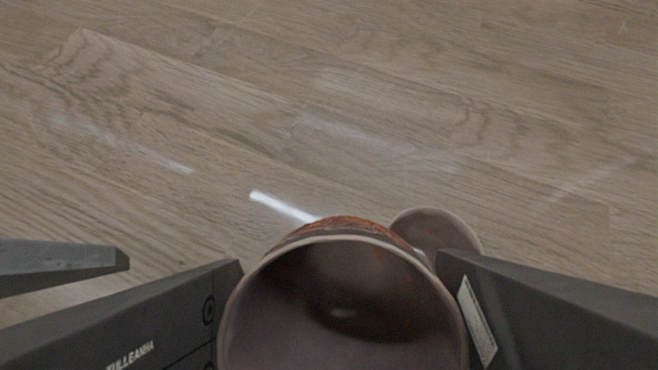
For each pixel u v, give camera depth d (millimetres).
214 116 329
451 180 301
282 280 131
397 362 114
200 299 79
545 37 399
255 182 295
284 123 327
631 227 284
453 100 347
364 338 132
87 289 249
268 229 275
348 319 142
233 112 332
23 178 291
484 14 417
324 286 144
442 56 379
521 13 420
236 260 106
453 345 88
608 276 263
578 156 318
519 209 289
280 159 307
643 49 393
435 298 94
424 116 336
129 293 63
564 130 332
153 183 292
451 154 315
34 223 272
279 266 124
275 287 126
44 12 397
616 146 324
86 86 344
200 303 79
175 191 289
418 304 117
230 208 283
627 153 321
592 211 290
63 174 294
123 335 51
